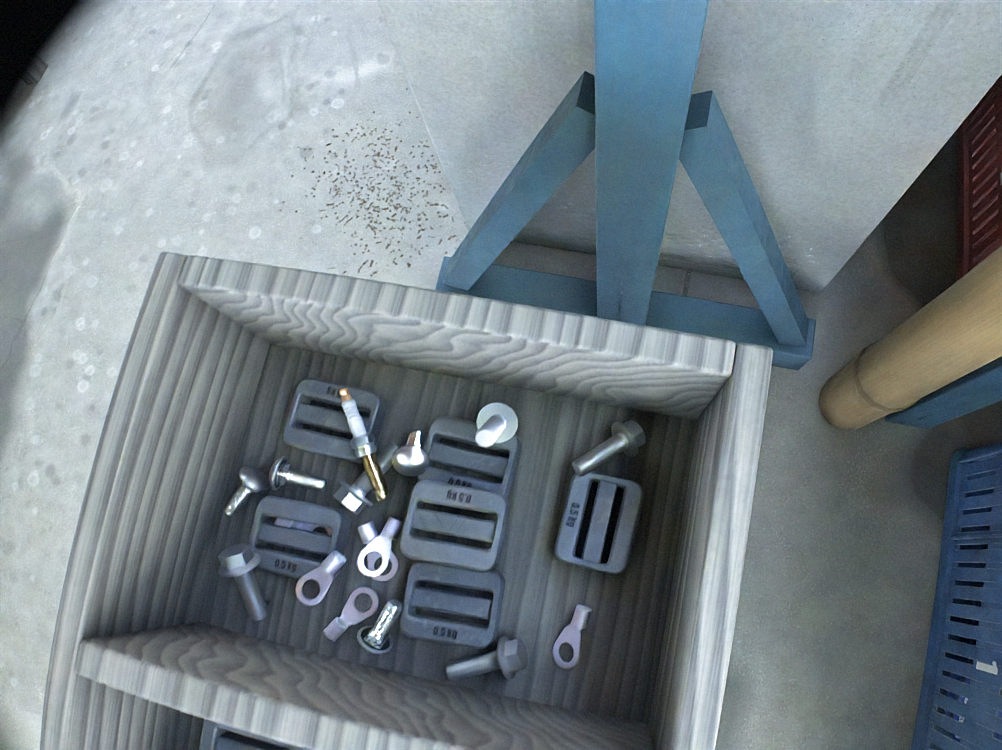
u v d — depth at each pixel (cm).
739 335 84.1
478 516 40.2
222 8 104.3
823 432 87.6
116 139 99.2
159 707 35.7
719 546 28.9
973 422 87.5
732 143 49.8
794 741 80.0
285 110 99.0
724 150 48.1
